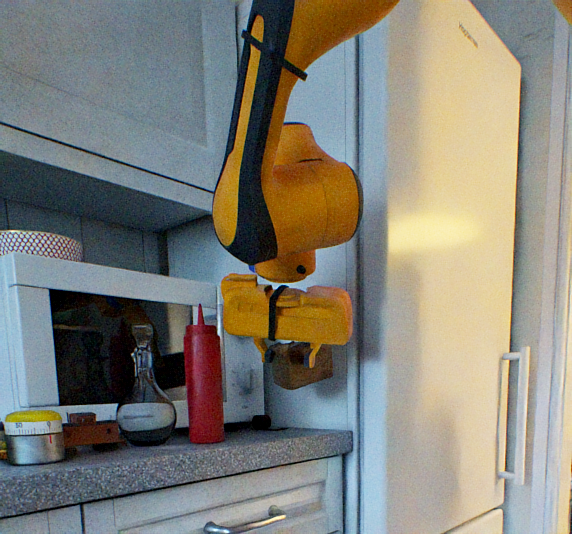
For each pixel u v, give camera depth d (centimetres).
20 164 86.8
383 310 89.1
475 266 113.4
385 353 90.2
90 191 99.4
